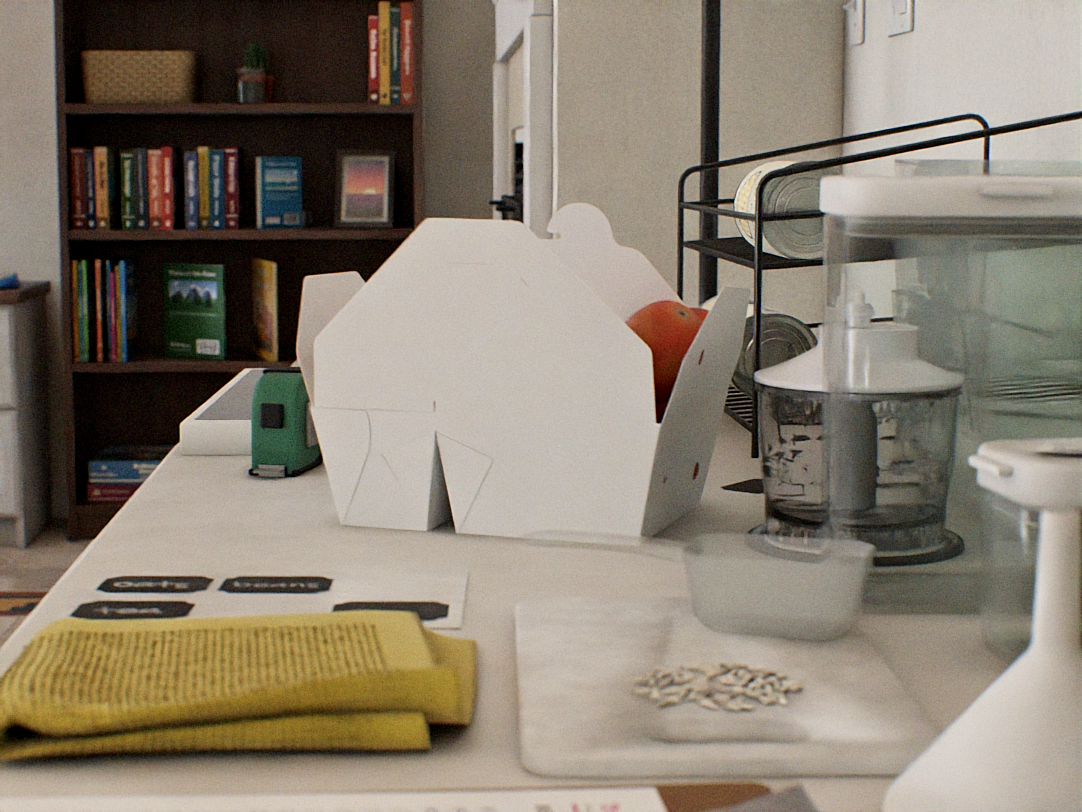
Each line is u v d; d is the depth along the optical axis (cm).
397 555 109.1
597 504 112.0
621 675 81.0
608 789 67.8
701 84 241.8
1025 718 61.9
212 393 509.6
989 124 196.6
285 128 501.7
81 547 475.5
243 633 86.2
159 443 510.5
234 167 477.5
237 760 72.0
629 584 101.8
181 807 65.4
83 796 67.8
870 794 68.3
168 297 492.7
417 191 476.7
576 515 112.6
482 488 114.1
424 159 506.9
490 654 87.5
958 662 86.1
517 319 110.9
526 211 276.8
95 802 65.8
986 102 197.5
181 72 473.7
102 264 481.7
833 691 78.6
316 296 121.2
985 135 142.5
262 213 480.5
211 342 486.7
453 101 505.3
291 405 135.1
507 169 404.1
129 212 477.3
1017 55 186.9
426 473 115.0
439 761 72.0
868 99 251.0
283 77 500.0
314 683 71.9
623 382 109.6
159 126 499.9
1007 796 60.7
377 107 473.9
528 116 270.4
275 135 501.8
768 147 266.5
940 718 77.5
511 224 109.8
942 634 91.2
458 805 66.0
